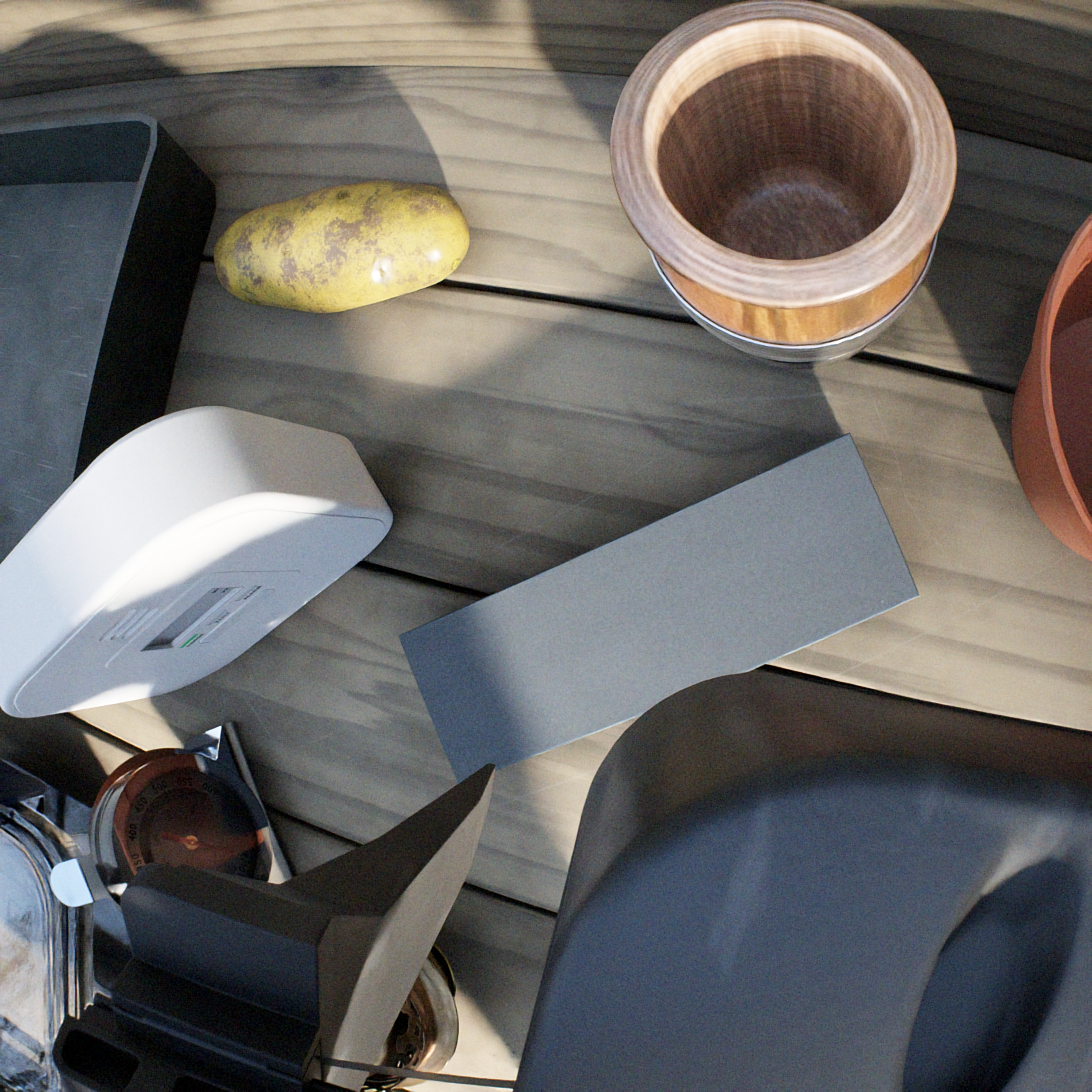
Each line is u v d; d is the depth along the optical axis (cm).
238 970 10.5
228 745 33.3
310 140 33.9
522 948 30.7
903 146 19.6
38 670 22.6
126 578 21.4
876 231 18.3
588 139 30.6
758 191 27.3
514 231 31.3
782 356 24.1
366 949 12.1
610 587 27.3
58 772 37.2
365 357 32.8
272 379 33.9
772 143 25.2
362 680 32.6
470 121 31.9
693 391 29.5
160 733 35.3
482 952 31.2
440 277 30.6
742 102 22.6
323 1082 10.7
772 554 26.0
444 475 31.8
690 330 29.5
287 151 34.2
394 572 33.2
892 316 22.5
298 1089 10.2
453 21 28.0
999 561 26.6
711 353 29.3
